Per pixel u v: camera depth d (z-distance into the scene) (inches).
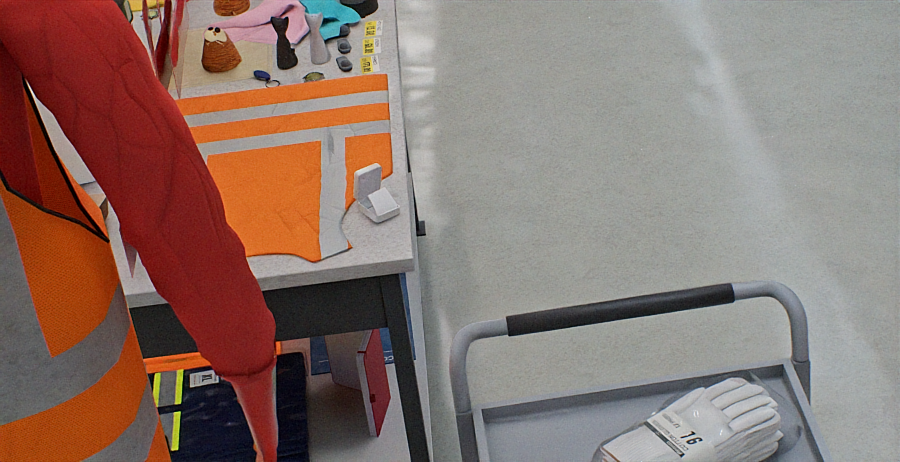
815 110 183.09
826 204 168.06
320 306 117.80
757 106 185.22
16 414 58.30
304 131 130.19
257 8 148.96
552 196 175.14
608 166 178.67
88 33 54.25
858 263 159.36
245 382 69.69
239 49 143.30
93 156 56.34
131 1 153.38
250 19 146.07
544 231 169.97
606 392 91.92
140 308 117.02
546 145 183.68
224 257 60.26
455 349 90.52
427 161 183.85
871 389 144.34
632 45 200.19
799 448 87.64
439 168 182.35
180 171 57.69
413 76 200.24
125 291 115.30
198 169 58.72
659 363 150.54
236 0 148.60
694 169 176.21
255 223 119.98
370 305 117.99
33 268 56.42
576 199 174.13
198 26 148.05
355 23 144.95
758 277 159.38
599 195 174.25
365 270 114.95
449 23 210.57
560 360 152.54
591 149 181.90
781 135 179.70
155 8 152.13
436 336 157.67
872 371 146.26
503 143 185.10
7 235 55.38
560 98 191.80
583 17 207.63
